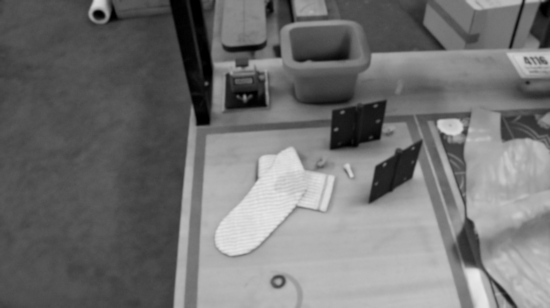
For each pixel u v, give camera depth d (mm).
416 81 883
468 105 834
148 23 2403
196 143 805
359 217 692
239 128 823
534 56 920
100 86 2086
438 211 690
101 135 1880
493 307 585
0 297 1419
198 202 724
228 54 1129
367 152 773
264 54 1121
